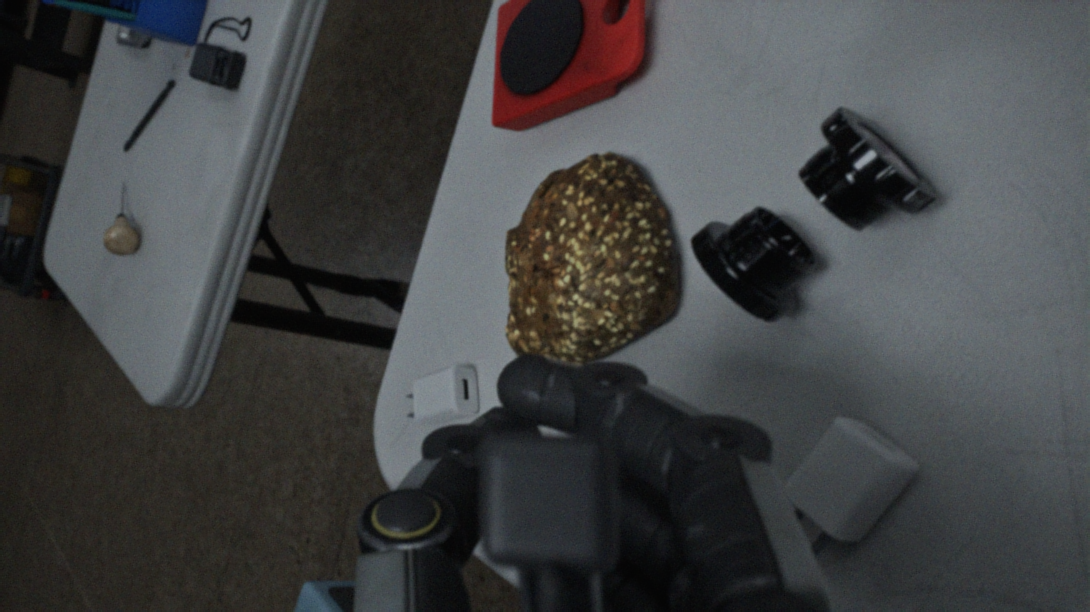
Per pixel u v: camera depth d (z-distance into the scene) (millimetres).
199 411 2260
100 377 2905
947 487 321
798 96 396
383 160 1783
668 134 449
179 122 1011
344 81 1969
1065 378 300
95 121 1283
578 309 431
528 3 520
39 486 3203
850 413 353
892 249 351
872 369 349
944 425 325
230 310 911
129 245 1029
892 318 346
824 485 334
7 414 3737
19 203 3204
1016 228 319
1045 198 314
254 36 885
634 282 414
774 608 168
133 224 1075
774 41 411
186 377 909
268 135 873
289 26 850
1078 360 299
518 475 117
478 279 544
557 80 491
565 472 115
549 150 515
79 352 3127
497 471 118
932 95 350
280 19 847
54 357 3354
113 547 2544
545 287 444
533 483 116
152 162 1060
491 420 295
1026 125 323
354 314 1766
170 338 919
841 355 360
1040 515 299
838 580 345
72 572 2771
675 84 451
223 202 876
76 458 2942
